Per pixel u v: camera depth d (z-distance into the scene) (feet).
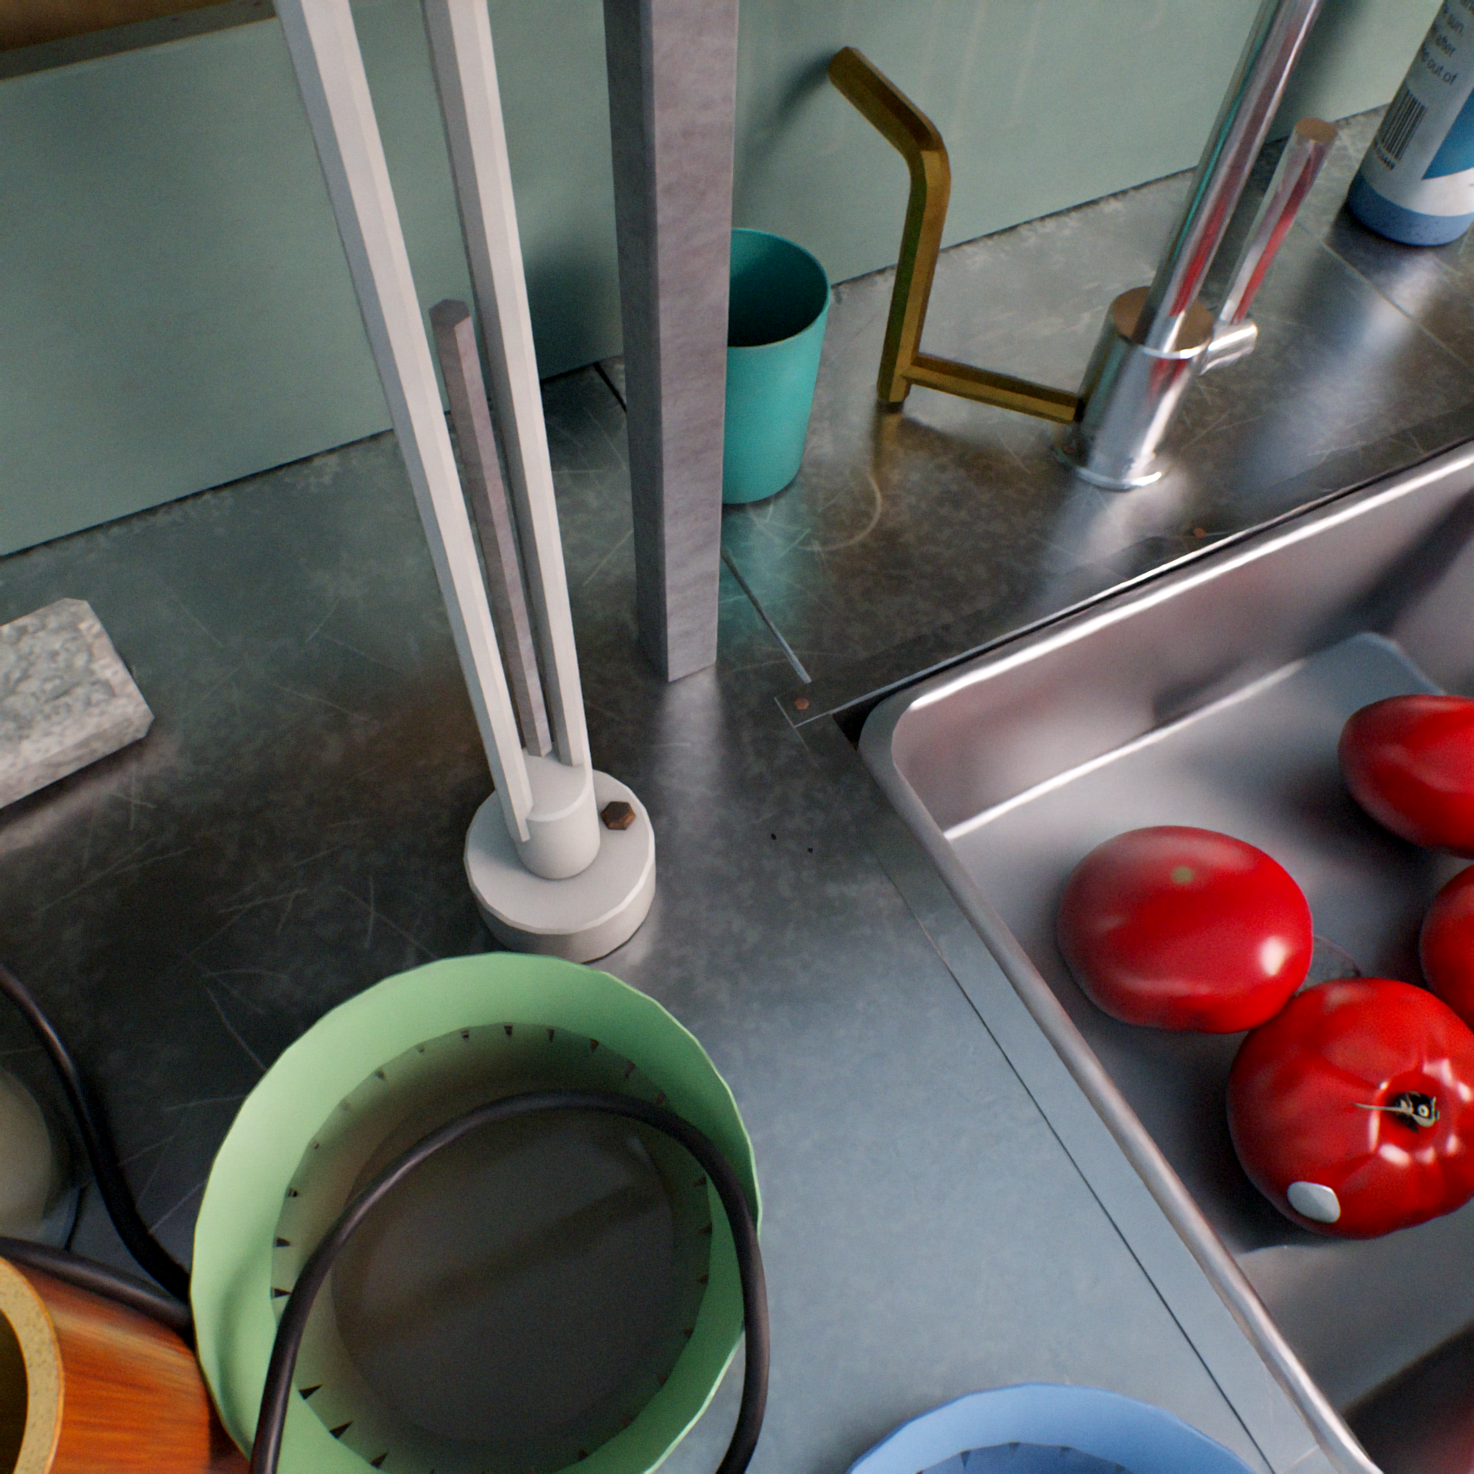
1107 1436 1.005
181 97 1.291
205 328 1.512
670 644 1.482
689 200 0.977
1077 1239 1.215
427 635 1.587
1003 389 1.742
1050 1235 1.217
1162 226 2.084
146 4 1.387
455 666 1.562
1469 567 2.008
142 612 1.595
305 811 1.446
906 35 1.662
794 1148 1.255
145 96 1.274
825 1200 1.229
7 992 1.200
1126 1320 1.177
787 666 1.576
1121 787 2.041
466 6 0.583
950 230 2.002
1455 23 1.821
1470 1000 1.695
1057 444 1.775
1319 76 2.138
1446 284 2.022
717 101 0.918
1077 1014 1.830
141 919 1.369
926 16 1.654
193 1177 1.224
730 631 1.603
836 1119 1.272
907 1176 1.243
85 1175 1.223
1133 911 1.679
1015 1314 1.178
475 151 0.643
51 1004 1.314
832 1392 1.138
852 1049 1.311
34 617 1.481
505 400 0.795
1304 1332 1.607
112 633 1.575
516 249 0.709
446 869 1.411
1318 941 1.896
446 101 0.623
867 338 1.914
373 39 1.337
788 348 1.481
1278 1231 1.674
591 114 1.532
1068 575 1.664
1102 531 1.713
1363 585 2.023
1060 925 1.789
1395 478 1.785
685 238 1.006
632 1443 0.993
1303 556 1.781
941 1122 1.273
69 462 1.569
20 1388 0.996
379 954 1.354
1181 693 2.016
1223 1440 1.126
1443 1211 1.563
